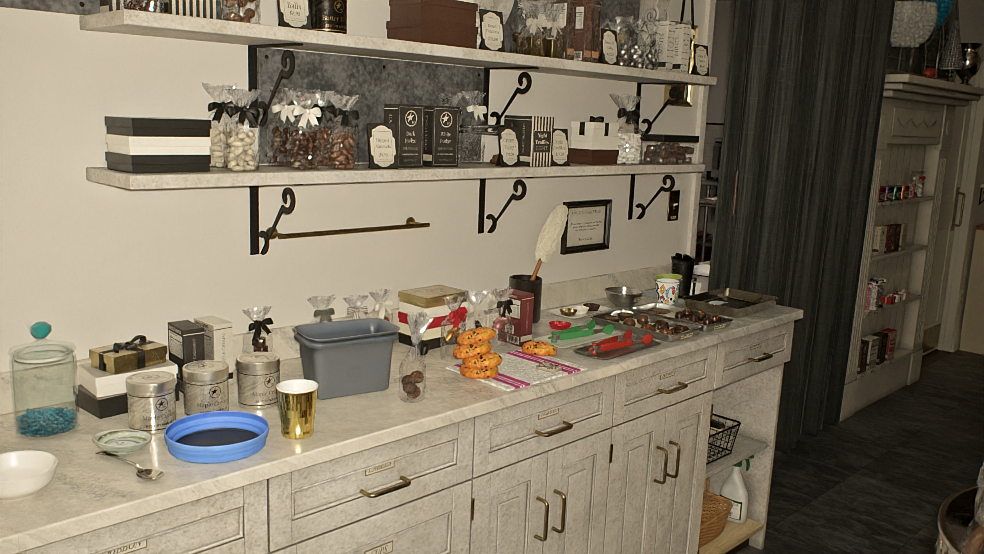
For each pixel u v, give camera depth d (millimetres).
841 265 4099
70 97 1643
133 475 1390
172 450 1462
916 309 5090
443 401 1816
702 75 2846
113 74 1693
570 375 2039
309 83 2004
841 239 3983
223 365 1676
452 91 2321
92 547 1292
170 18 1537
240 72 1884
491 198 2503
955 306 5933
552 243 2567
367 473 1668
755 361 2697
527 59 2204
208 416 1598
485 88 2407
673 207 3181
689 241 3285
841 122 3899
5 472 1335
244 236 1956
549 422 2052
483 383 1949
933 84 4224
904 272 5027
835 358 4280
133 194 1760
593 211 2847
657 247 3159
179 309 1873
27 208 1620
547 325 2520
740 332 2589
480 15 2131
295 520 1557
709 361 2540
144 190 1775
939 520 749
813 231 3738
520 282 2501
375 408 1755
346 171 1864
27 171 1610
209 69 1833
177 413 1678
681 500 2562
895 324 5060
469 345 1974
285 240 2035
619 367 2162
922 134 4662
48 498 1295
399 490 1729
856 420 4497
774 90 3402
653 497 2438
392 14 2072
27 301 1647
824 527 3268
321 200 2089
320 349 1756
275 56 1931
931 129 4750
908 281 5101
